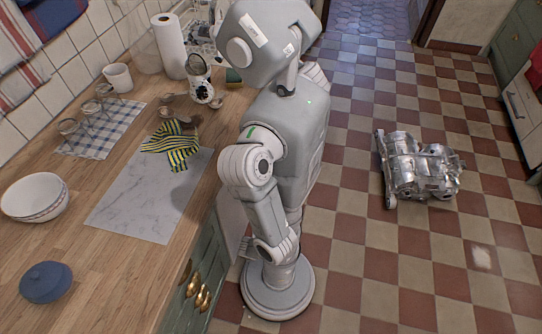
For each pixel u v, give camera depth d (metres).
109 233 0.768
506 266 1.674
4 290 0.674
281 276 1.243
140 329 0.634
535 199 1.968
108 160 0.919
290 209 0.716
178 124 1.006
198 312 1.099
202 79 1.045
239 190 0.534
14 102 0.798
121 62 1.197
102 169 0.896
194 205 0.829
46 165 0.899
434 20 2.907
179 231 0.779
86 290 0.679
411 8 3.520
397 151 1.869
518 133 2.186
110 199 0.830
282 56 0.434
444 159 1.828
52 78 0.926
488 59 3.026
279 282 1.316
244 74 0.489
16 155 0.862
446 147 1.887
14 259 0.719
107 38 1.110
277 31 0.433
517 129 2.207
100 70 1.109
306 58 2.941
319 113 0.570
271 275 1.262
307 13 0.476
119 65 1.110
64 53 0.948
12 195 0.748
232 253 1.420
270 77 0.476
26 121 0.873
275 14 0.440
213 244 1.107
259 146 0.521
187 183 0.873
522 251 1.736
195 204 0.831
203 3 1.606
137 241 0.757
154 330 0.647
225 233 1.205
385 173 1.929
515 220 1.863
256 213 0.559
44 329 0.628
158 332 0.769
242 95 1.135
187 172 0.898
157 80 1.179
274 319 1.402
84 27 1.001
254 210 0.557
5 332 0.623
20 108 0.849
